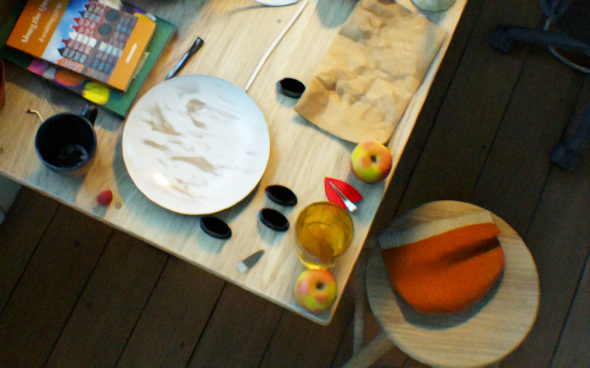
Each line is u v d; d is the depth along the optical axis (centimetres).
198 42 156.5
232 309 216.1
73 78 154.0
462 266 171.5
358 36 155.9
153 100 152.8
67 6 156.7
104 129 153.0
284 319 215.1
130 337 214.6
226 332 214.5
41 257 221.2
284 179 149.5
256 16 159.0
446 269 171.7
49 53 154.0
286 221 145.4
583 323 213.1
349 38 156.3
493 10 239.2
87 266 220.2
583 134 218.7
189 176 149.5
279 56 156.5
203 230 146.7
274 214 145.8
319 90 152.6
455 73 233.8
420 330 169.7
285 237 146.4
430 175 225.4
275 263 145.1
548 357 210.9
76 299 217.8
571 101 230.7
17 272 220.2
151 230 147.3
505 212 222.0
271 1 159.3
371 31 156.0
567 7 175.8
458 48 236.0
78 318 216.3
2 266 220.8
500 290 171.8
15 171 151.1
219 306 216.4
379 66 155.1
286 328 214.4
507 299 171.2
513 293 171.5
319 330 214.1
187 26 158.7
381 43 155.8
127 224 147.7
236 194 147.1
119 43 154.3
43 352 214.0
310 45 157.0
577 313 213.9
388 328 169.9
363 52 156.0
